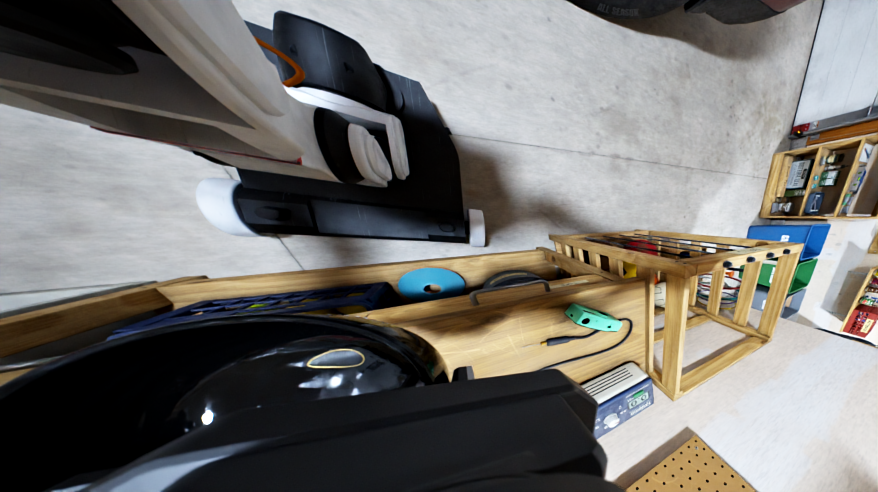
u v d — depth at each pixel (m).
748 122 1.768
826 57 1.793
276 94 0.206
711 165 1.720
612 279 0.621
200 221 0.669
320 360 0.132
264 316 0.097
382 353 0.142
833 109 1.849
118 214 0.602
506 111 0.955
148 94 0.188
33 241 0.559
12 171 0.520
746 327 1.097
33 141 0.521
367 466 0.053
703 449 0.552
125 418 0.098
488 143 0.962
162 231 0.643
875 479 0.503
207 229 0.680
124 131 0.225
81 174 0.560
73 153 0.547
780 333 1.105
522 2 0.864
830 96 1.841
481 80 0.881
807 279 2.396
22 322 0.408
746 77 1.593
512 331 0.428
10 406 0.077
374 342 0.140
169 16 0.137
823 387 0.766
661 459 0.547
